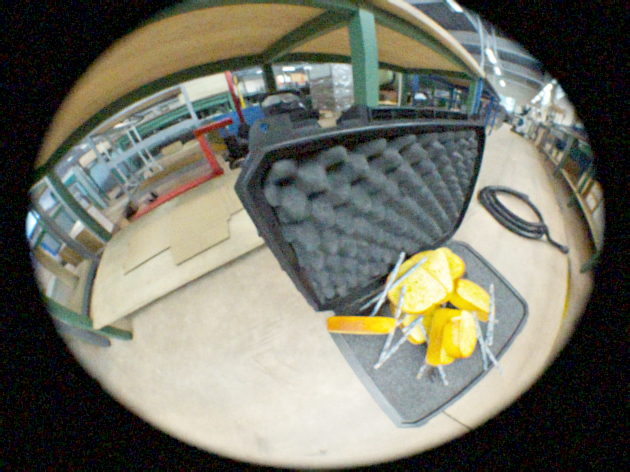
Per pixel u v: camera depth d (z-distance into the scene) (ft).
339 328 0.696
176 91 2.287
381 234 0.779
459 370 0.510
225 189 2.058
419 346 0.733
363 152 0.525
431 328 0.685
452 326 0.589
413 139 0.507
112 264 1.251
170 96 2.454
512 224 1.621
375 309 0.917
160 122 4.698
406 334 0.753
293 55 1.639
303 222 0.637
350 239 0.764
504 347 0.477
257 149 0.334
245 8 0.315
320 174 0.479
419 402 0.421
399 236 0.932
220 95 5.420
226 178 2.394
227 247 1.324
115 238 1.667
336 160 0.458
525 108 6.046
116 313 0.772
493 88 2.236
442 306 0.825
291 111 0.546
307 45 1.342
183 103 4.652
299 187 0.520
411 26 0.546
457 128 0.614
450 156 0.745
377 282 1.080
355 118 0.401
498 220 1.805
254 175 0.409
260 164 0.399
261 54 1.424
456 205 1.128
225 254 1.268
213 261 1.222
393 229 0.845
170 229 1.573
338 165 0.532
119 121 1.923
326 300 0.994
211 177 3.464
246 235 1.408
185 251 1.295
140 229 1.677
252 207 0.396
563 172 1.904
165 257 1.293
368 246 0.826
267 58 1.416
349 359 0.748
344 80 7.732
